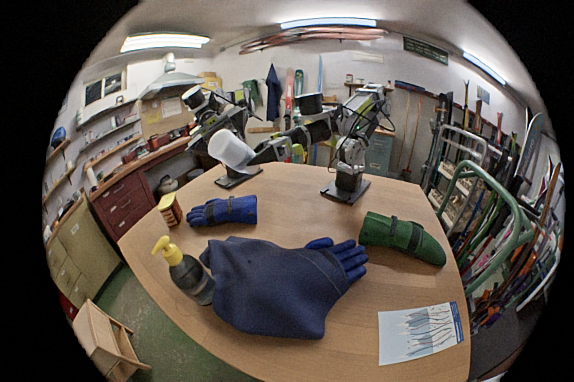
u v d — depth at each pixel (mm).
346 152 475
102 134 597
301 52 1459
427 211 480
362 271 279
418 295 245
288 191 582
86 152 432
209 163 2186
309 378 145
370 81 1467
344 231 414
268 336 205
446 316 185
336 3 645
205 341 176
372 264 324
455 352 111
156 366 327
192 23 592
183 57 1179
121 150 942
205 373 447
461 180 775
